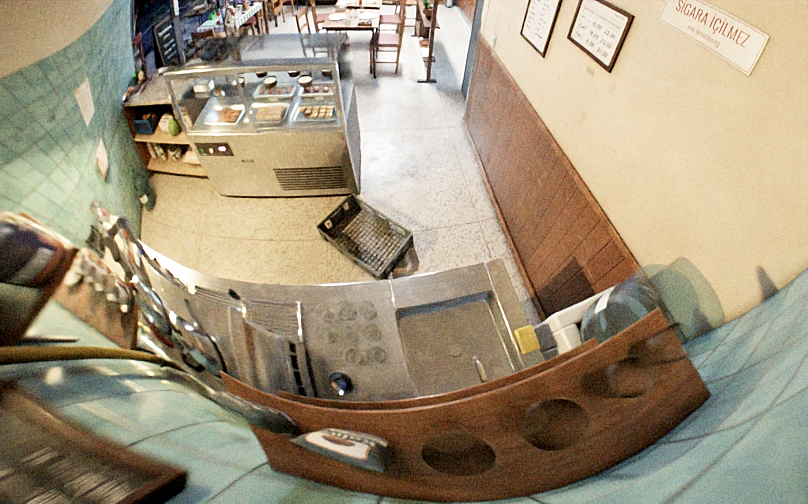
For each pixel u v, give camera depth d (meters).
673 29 0.765
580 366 0.261
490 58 2.257
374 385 0.509
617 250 0.987
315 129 1.533
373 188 2.107
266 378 0.214
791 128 0.444
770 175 0.489
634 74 0.929
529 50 1.645
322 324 0.620
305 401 0.200
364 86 3.239
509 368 0.766
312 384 0.416
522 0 1.704
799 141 0.421
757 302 0.435
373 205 1.976
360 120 2.729
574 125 1.266
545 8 1.448
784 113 0.462
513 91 1.868
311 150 1.561
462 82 3.551
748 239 0.520
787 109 0.455
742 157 0.568
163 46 1.747
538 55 1.550
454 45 4.855
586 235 1.173
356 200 1.876
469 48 3.229
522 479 0.091
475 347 0.819
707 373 0.282
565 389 0.231
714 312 0.557
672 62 0.778
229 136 1.240
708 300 0.589
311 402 0.206
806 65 0.401
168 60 1.900
